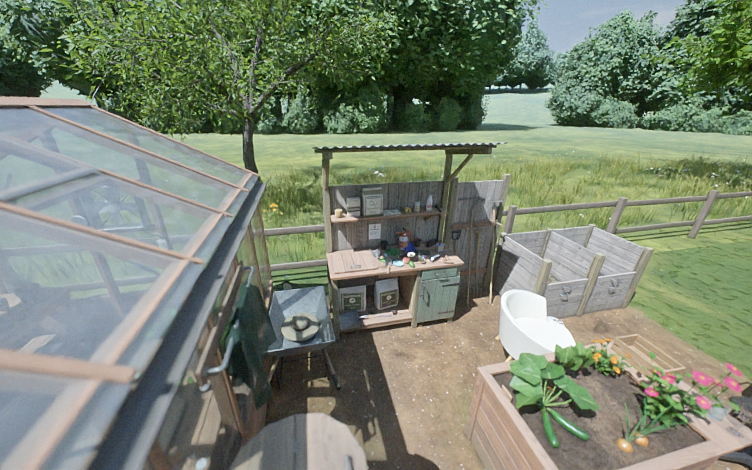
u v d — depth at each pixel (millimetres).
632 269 3628
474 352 3078
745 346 3180
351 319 3301
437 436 2291
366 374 2817
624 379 2025
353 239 3350
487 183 3459
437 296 3253
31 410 2461
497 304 3830
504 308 2663
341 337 3267
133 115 26610
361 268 2957
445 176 3246
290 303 2985
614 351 2189
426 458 2147
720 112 30827
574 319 3568
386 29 22758
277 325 2711
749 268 4737
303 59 6715
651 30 33429
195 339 973
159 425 680
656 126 34169
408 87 29212
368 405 2525
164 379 838
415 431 2325
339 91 27967
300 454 1103
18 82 32537
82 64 4942
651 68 34208
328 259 3174
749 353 3089
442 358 3002
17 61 32035
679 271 4624
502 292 3928
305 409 2488
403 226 3429
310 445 1133
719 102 31625
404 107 31569
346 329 3146
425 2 24617
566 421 1704
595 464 1539
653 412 1757
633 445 1628
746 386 2720
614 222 5134
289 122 26545
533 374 1780
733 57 8087
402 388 2679
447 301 3320
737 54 7716
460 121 32888
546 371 1844
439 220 3488
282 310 2938
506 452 1824
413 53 25752
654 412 1749
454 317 3589
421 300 3224
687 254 5180
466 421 2401
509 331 2602
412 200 3314
